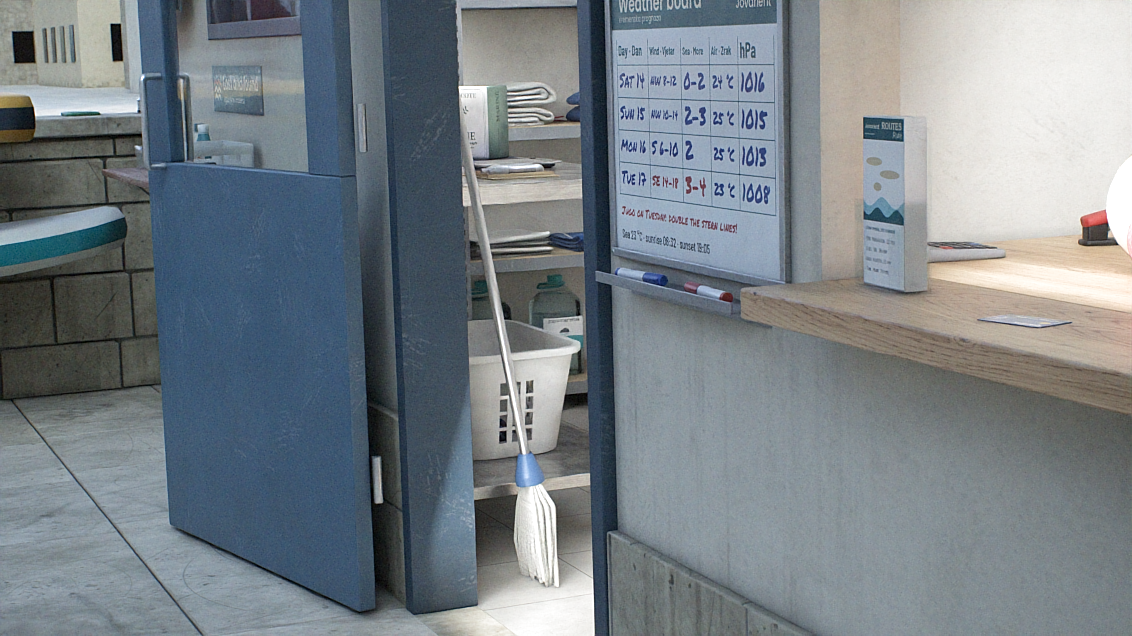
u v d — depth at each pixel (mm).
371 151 4139
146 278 6921
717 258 2671
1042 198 2854
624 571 3022
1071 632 2015
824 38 2384
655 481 2938
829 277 2430
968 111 2782
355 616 4062
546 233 6196
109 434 6103
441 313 3997
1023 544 2079
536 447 4678
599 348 3034
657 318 2882
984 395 2122
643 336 2934
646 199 2868
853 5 2395
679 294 2663
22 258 6106
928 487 2241
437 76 3930
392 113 3902
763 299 2319
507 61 6430
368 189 4183
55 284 6787
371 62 4085
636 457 2995
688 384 2804
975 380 2135
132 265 6891
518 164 4514
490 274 4154
